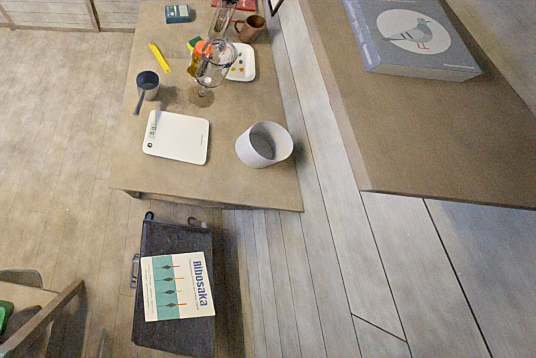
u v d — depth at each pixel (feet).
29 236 4.627
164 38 3.244
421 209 1.207
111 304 4.034
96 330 3.883
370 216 1.484
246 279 3.244
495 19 0.992
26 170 5.279
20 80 6.539
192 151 2.387
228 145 2.451
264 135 2.416
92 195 4.925
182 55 3.077
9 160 5.420
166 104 2.737
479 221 0.990
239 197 2.203
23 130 5.774
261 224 2.937
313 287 1.937
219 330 3.785
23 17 7.015
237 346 3.361
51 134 5.672
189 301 2.845
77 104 6.036
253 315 2.951
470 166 0.794
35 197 4.981
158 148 2.426
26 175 5.223
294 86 2.457
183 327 2.752
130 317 3.934
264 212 2.885
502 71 0.959
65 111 5.959
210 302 2.828
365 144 0.852
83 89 6.252
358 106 0.925
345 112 0.920
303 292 2.054
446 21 1.014
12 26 7.423
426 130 0.862
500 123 0.857
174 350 2.665
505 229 0.916
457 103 0.905
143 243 3.203
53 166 5.283
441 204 1.125
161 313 2.808
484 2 1.031
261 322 2.738
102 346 3.561
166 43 3.197
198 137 2.455
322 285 1.840
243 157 2.285
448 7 1.146
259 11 3.378
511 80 0.932
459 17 1.115
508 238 0.906
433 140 0.843
